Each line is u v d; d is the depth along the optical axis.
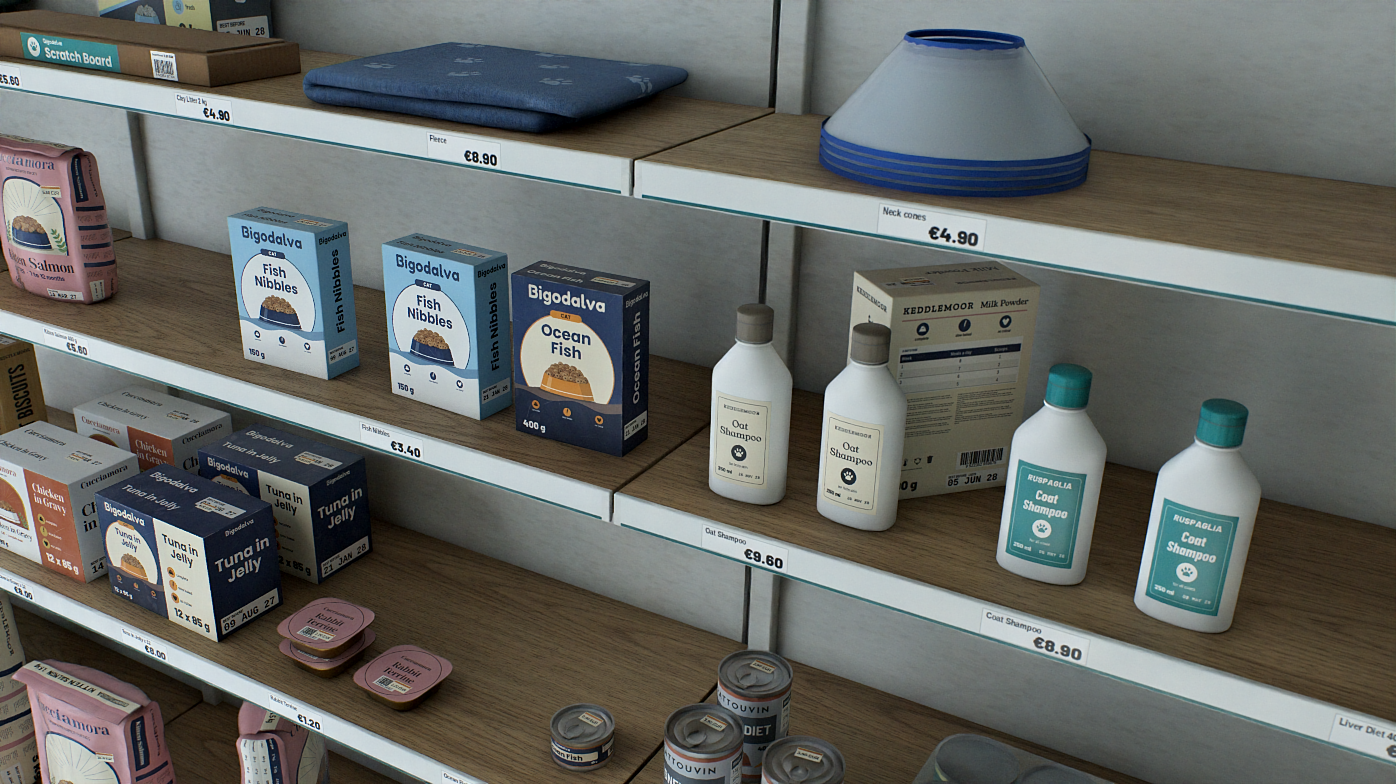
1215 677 0.885
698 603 1.511
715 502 1.098
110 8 1.528
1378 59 0.978
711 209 0.997
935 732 1.351
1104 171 1.025
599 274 1.163
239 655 1.447
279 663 1.435
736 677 1.257
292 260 1.290
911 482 1.106
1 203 1.524
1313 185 0.998
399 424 1.230
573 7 1.322
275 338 1.341
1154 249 0.838
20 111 1.848
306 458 1.602
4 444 1.618
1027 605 0.958
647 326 1.164
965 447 1.110
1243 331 1.095
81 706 1.639
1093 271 0.863
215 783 1.919
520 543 1.628
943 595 0.973
